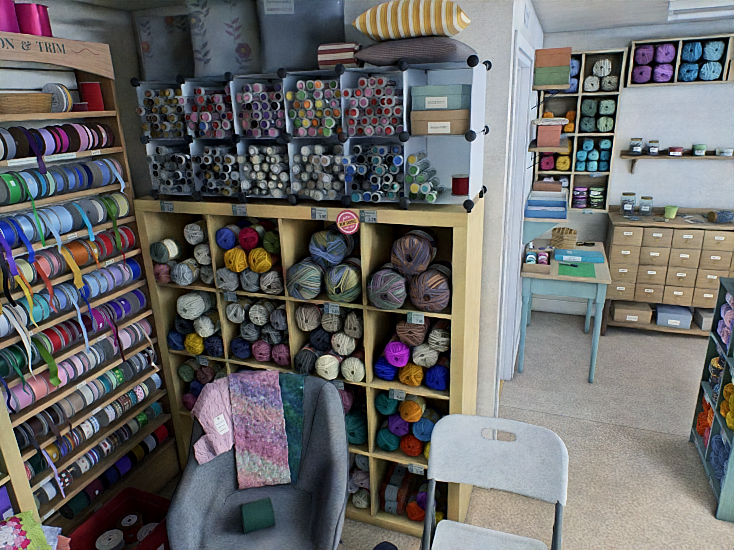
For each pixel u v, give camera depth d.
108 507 2.137
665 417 3.042
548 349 3.908
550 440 1.664
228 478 1.952
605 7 2.840
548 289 3.340
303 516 1.830
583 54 3.678
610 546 2.192
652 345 3.908
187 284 2.277
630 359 3.716
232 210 2.083
